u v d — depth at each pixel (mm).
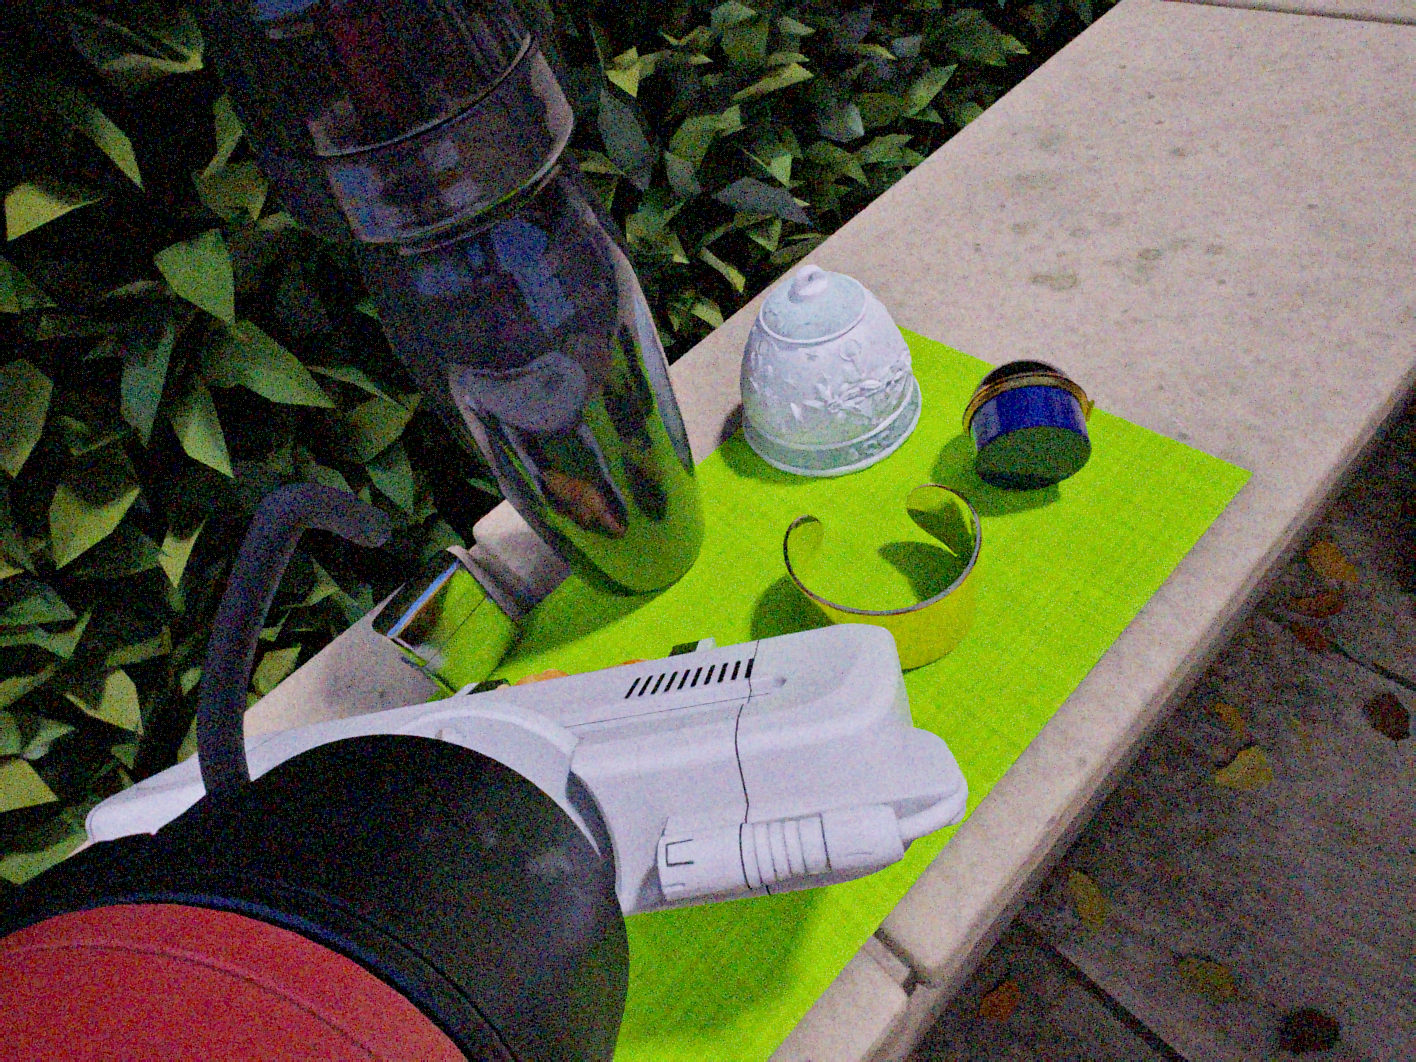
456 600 281
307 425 643
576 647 311
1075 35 1104
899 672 188
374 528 144
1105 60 483
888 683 174
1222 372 323
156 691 498
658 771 160
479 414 227
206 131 506
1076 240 391
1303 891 664
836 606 250
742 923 237
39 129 385
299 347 609
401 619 266
